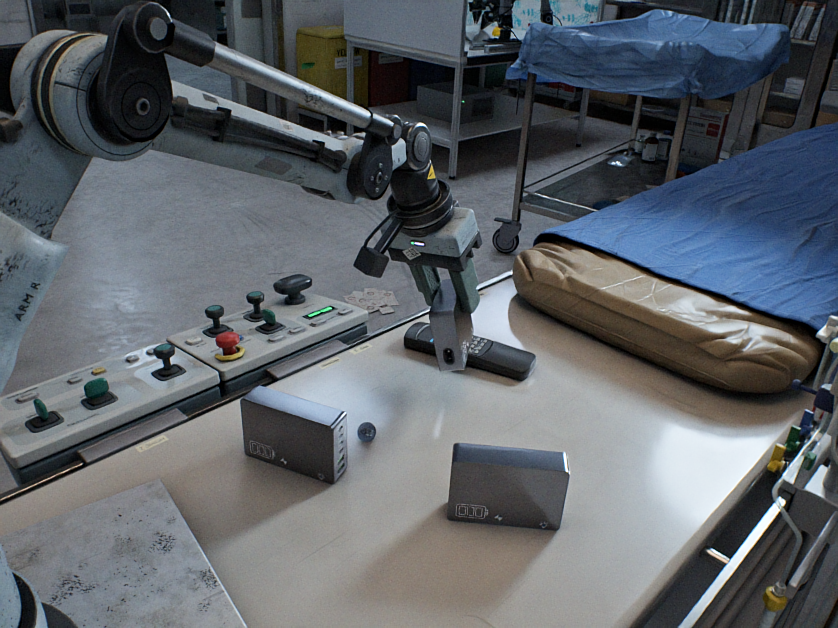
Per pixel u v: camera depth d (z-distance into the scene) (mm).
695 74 2492
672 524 695
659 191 1361
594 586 624
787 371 870
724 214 1265
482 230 3549
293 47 4940
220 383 895
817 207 1334
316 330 975
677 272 1030
